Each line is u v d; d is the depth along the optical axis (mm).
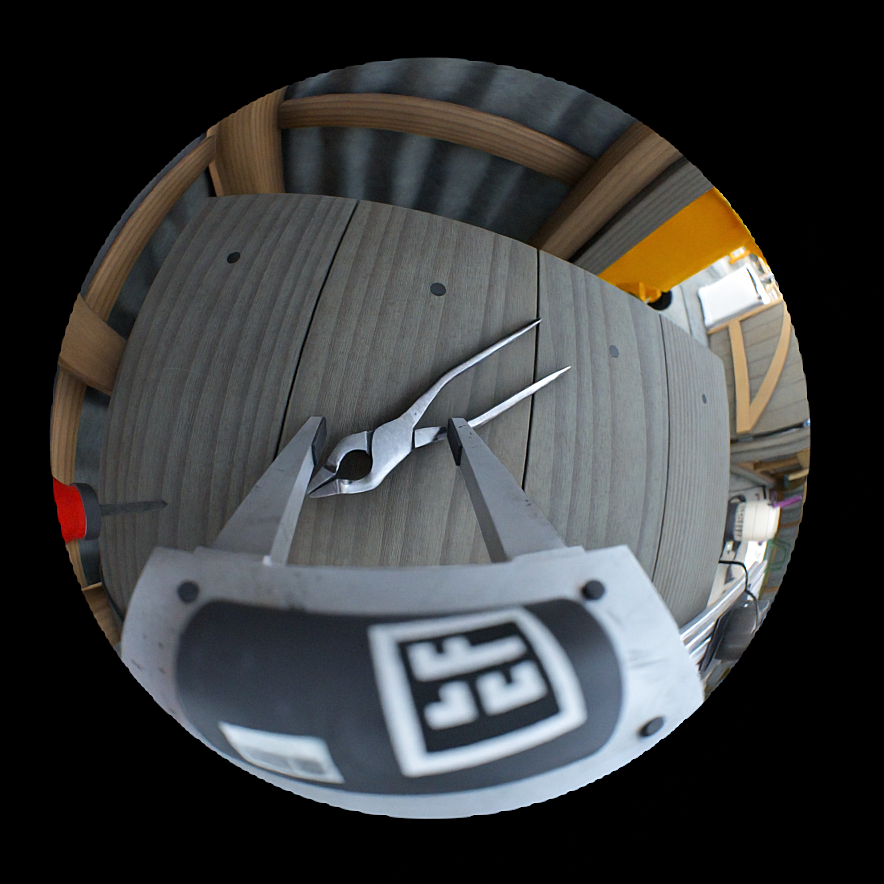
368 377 212
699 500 273
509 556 98
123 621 131
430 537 208
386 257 226
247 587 61
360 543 198
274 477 129
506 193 371
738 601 231
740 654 141
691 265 752
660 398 271
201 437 183
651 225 263
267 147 247
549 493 230
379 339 217
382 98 202
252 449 190
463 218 455
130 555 155
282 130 256
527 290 249
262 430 193
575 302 259
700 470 278
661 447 263
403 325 222
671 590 252
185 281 188
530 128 235
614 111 142
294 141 280
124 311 223
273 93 126
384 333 218
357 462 204
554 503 230
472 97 208
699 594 264
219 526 179
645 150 158
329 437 202
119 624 134
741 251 1959
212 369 189
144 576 53
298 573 67
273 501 115
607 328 264
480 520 132
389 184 383
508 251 251
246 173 261
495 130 244
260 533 100
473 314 234
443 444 217
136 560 156
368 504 202
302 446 153
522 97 193
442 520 211
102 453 157
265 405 195
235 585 60
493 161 325
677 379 283
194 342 187
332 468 176
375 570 71
